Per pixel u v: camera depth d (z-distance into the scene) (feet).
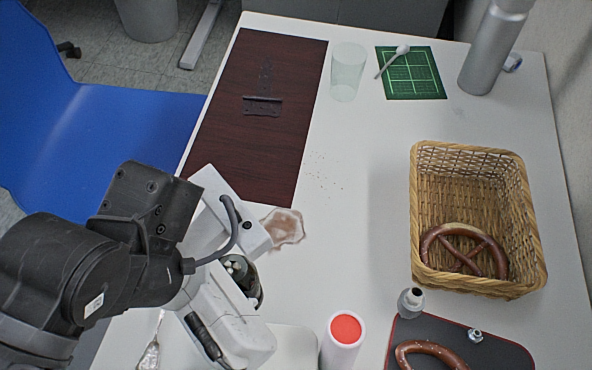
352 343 2.063
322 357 2.269
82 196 4.014
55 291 0.946
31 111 4.177
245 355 1.379
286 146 3.226
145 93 4.687
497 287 2.486
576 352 2.509
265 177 3.064
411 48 3.892
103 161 4.283
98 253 0.980
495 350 2.480
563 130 3.364
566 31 3.629
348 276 2.691
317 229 2.863
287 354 2.212
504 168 3.020
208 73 7.223
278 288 2.630
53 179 4.099
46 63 4.288
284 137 3.273
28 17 4.026
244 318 1.467
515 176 3.168
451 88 3.645
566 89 3.440
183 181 1.228
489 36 3.243
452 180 3.093
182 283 1.453
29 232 0.991
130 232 1.139
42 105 4.281
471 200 3.017
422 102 3.544
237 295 1.556
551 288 2.710
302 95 3.523
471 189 3.064
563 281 2.739
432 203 2.981
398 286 2.670
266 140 3.249
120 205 1.153
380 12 7.018
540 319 2.601
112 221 1.120
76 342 1.007
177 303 1.455
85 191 4.054
